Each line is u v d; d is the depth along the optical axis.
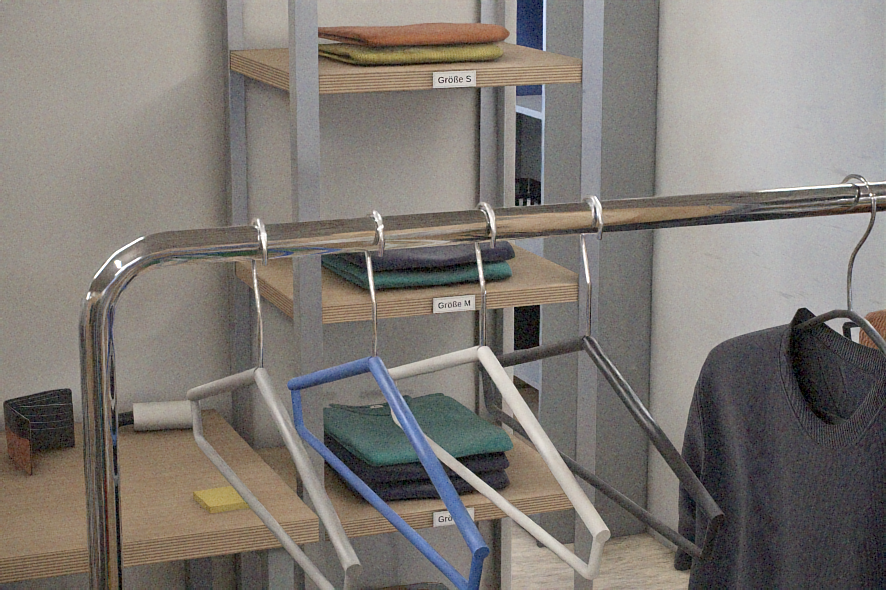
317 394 2.907
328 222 1.328
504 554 3.582
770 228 4.486
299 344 2.885
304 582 2.967
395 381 1.595
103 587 1.318
